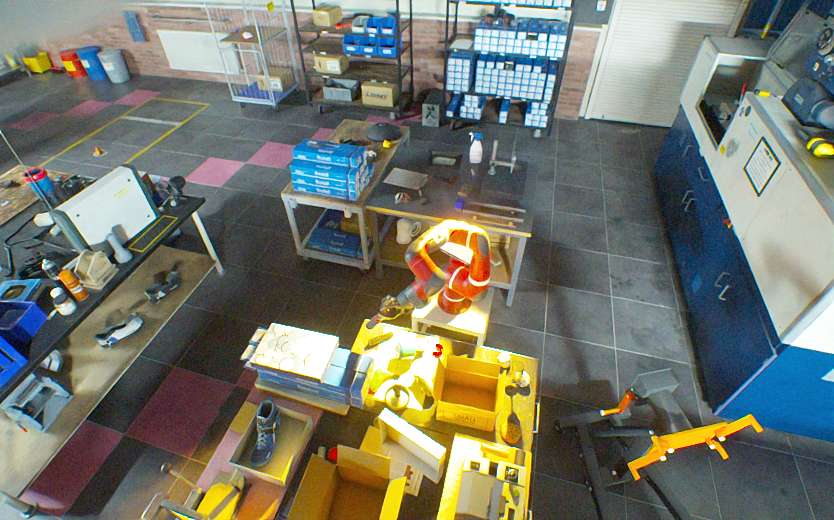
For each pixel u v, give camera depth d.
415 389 1.990
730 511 2.250
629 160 4.852
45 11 0.143
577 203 4.273
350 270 3.639
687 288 3.262
